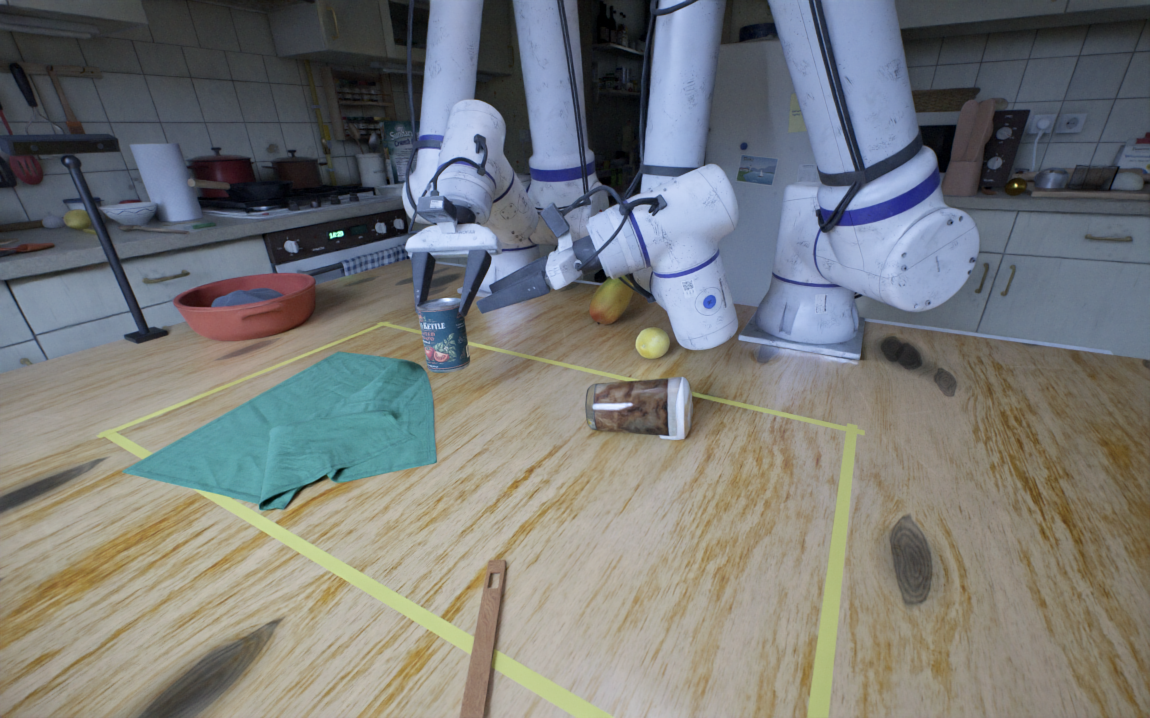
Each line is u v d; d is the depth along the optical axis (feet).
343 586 1.573
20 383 2.969
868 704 1.217
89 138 3.135
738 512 1.834
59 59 5.018
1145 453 2.099
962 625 1.402
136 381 2.957
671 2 2.263
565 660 1.336
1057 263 5.471
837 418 2.405
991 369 2.841
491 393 2.717
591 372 2.924
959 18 5.692
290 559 1.679
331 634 1.422
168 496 1.991
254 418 2.524
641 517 1.822
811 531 1.739
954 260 2.395
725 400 2.587
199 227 4.796
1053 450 2.132
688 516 1.821
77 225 4.847
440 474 2.080
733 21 7.627
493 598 1.504
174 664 1.351
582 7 8.888
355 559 1.672
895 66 2.023
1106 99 6.102
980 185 5.991
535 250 4.320
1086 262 5.355
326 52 6.560
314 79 7.309
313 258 5.735
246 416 2.544
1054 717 1.181
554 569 1.614
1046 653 1.323
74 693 1.286
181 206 5.258
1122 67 5.942
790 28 2.037
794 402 2.553
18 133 4.868
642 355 3.027
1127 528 1.718
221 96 6.314
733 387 2.716
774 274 3.267
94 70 5.226
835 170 2.318
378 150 8.488
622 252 2.195
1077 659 1.306
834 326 3.084
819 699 1.229
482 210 2.591
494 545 1.714
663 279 2.341
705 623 1.426
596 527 1.781
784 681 1.272
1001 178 5.876
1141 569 1.561
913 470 2.032
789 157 6.164
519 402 2.620
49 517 1.895
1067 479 1.959
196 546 1.742
